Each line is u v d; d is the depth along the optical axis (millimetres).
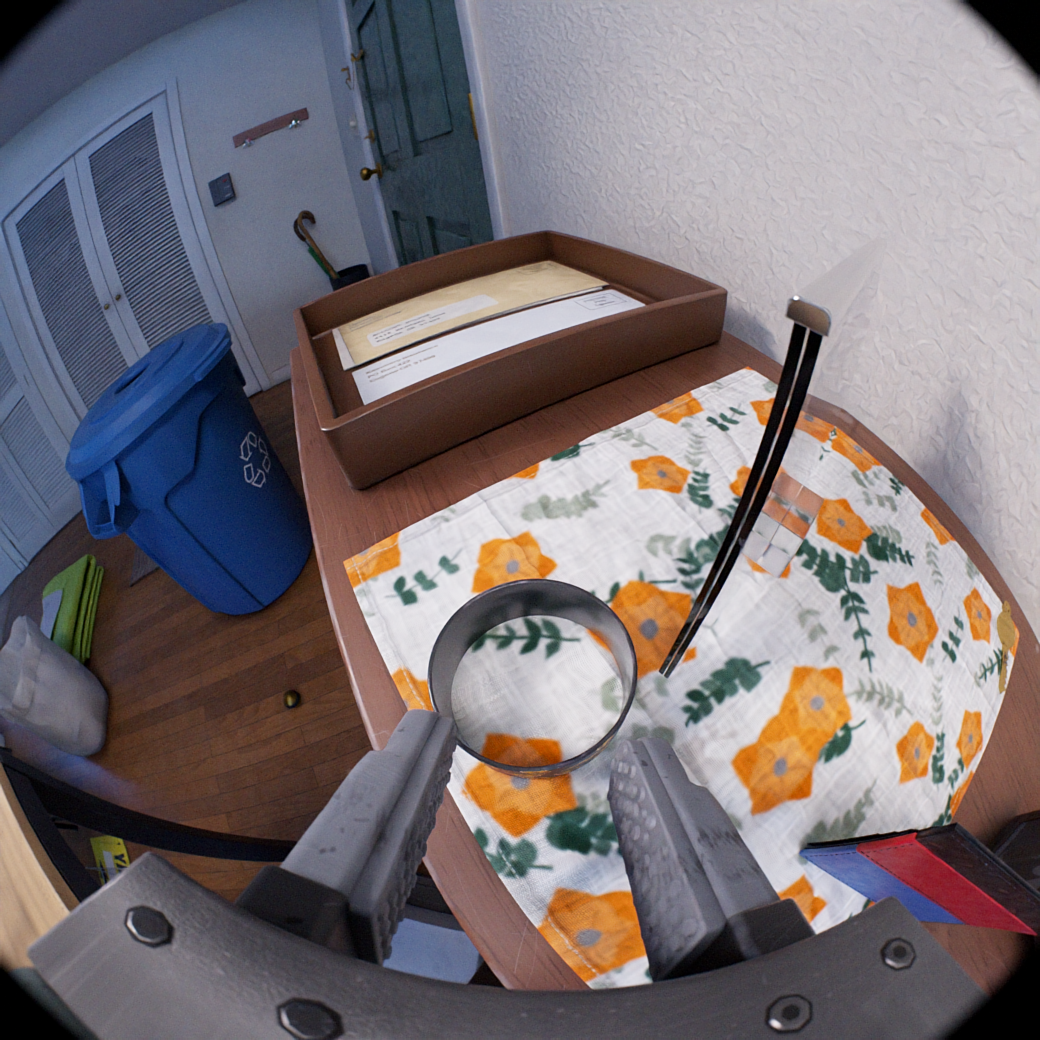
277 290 1736
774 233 218
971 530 152
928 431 173
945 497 172
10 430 1014
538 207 467
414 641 160
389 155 901
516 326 308
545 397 241
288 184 1373
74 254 841
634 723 129
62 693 632
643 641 149
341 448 196
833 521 169
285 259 1647
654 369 267
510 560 180
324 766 812
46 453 1325
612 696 137
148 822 227
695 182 250
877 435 219
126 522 642
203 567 904
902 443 199
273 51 707
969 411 132
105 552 1399
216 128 915
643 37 159
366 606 173
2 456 1019
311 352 253
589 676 143
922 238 108
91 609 1143
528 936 83
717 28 103
